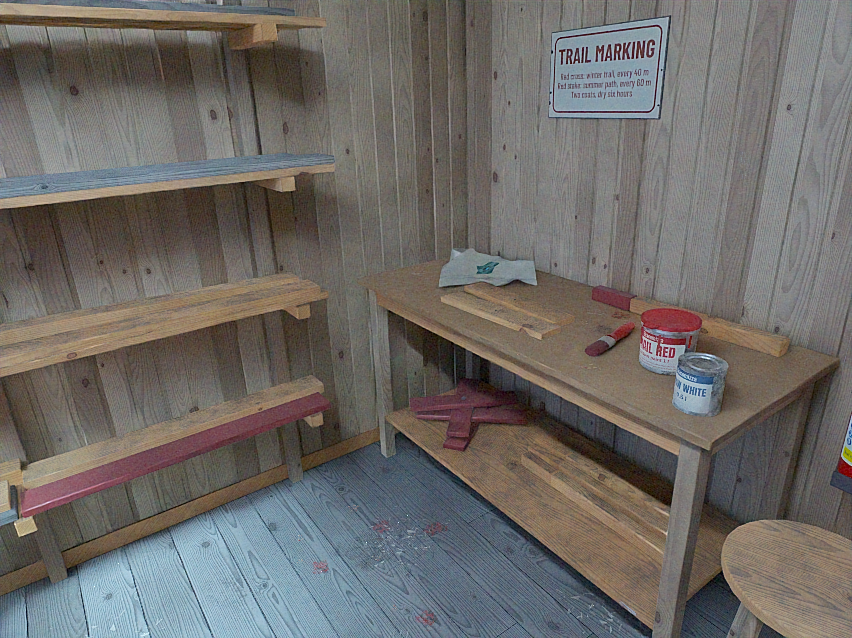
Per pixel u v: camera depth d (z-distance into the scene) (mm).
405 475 2224
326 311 2141
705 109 1500
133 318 1540
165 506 1984
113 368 1753
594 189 1851
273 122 1827
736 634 1291
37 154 1502
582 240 1933
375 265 2203
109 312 1556
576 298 1809
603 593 1671
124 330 1462
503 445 2042
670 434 1174
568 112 1844
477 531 1926
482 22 2068
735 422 1116
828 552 1112
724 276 1560
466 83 2239
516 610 1627
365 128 2019
